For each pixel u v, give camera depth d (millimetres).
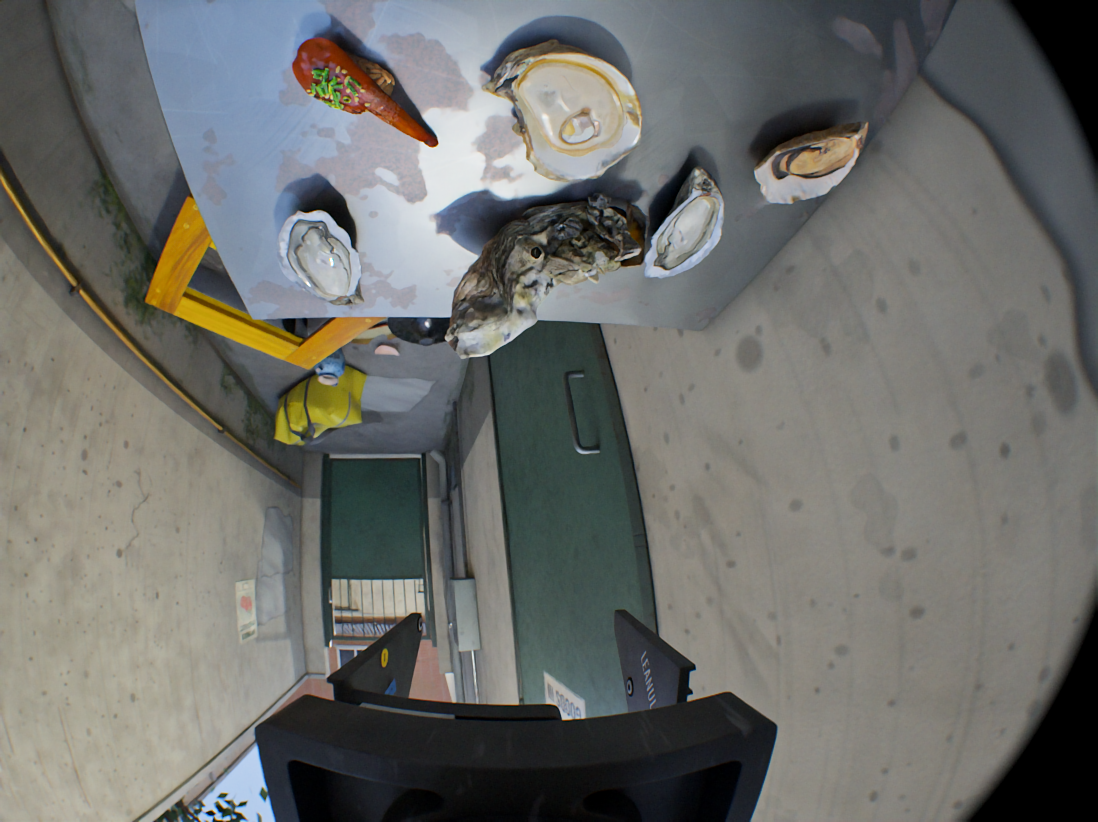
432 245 265
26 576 418
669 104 162
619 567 577
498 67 148
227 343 1822
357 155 189
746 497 322
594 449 675
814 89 125
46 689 303
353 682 73
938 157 86
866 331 189
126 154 734
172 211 1009
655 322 378
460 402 2635
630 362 565
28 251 491
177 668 1008
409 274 291
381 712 58
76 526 694
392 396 2618
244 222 217
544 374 980
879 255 166
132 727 568
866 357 190
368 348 2033
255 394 2412
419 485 3823
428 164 202
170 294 1092
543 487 979
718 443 372
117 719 521
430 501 3669
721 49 123
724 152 187
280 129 163
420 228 249
